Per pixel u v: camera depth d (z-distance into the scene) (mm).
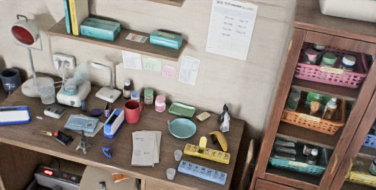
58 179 2501
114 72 2235
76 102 2126
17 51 2333
